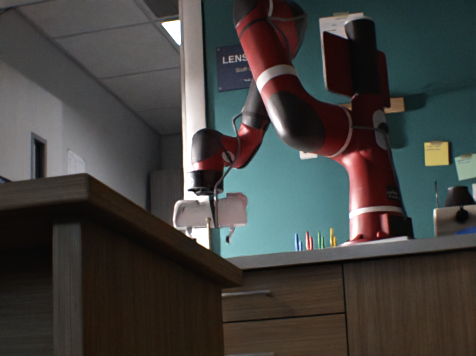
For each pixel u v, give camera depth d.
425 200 2.842
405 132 2.904
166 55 5.062
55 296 0.929
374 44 2.523
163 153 6.356
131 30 4.726
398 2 3.004
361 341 2.228
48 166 4.288
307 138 2.381
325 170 2.937
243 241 2.948
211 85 3.092
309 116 2.375
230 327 2.310
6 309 1.092
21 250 1.104
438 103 2.900
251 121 2.749
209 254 1.296
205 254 1.276
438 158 2.859
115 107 5.613
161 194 5.958
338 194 2.910
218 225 2.638
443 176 2.845
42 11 4.451
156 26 4.712
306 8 3.074
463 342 2.171
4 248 1.098
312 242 2.856
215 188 2.634
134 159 5.846
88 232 0.955
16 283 1.096
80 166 4.999
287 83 2.418
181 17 3.219
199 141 2.673
